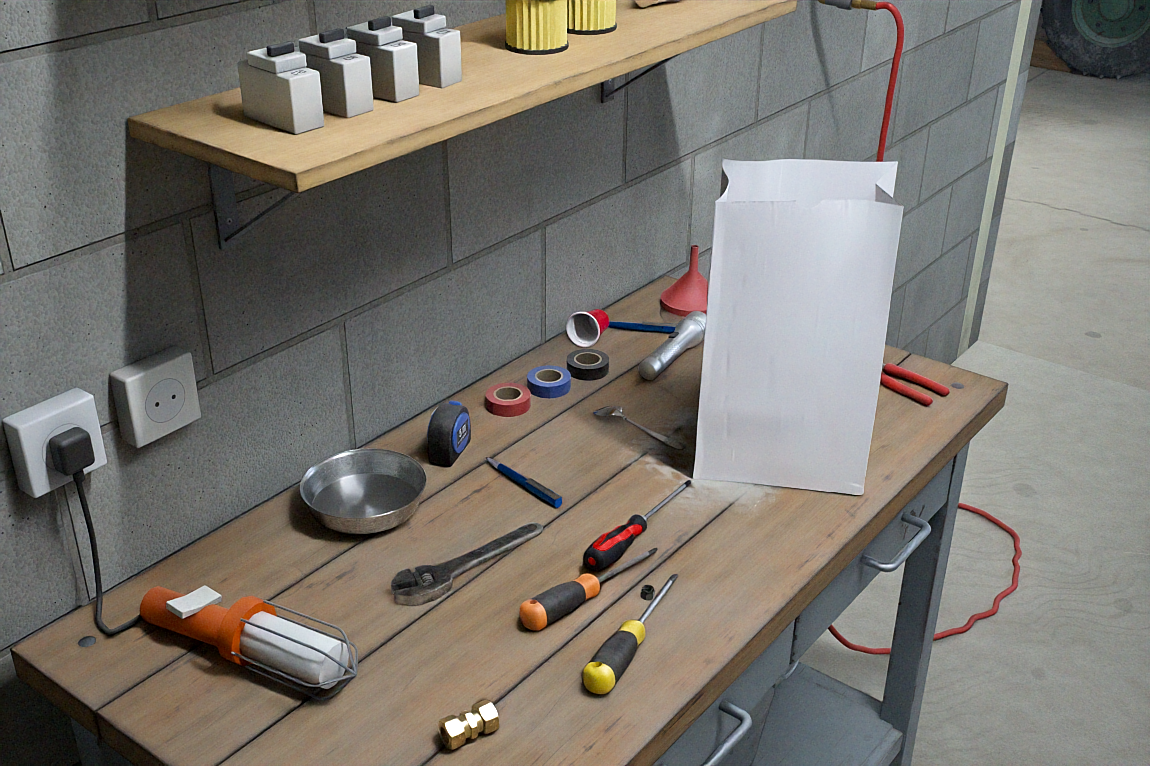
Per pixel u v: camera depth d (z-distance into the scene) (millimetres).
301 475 1633
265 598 1406
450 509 1555
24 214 1219
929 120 2929
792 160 1547
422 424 1729
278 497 1575
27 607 1363
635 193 2048
